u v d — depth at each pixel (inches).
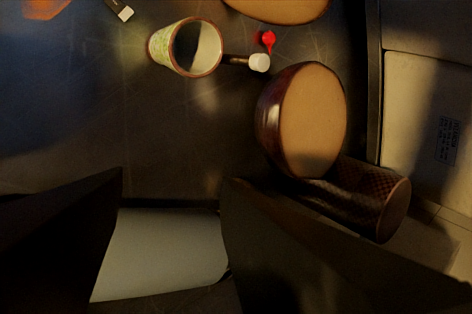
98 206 3.11
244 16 12.65
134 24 10.10
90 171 10.85
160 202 13.10
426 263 13.80
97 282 8.56
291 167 12.66
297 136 12.59
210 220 12.09
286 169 12.58
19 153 9.01
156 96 11.54
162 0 10.37
